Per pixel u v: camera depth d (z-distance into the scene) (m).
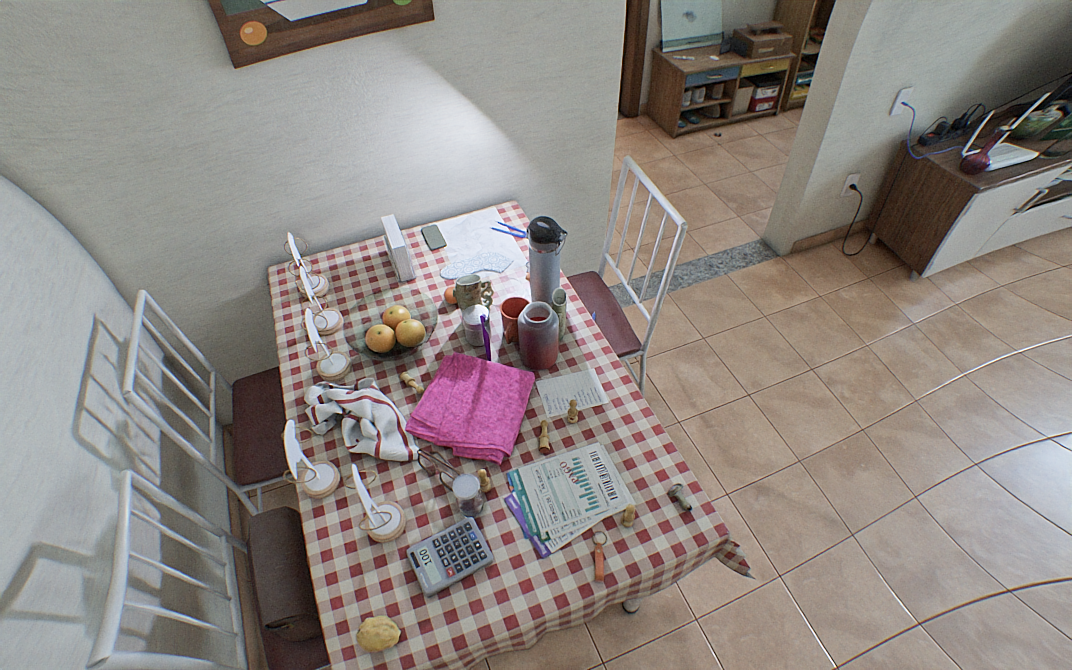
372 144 1.526
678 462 1.192
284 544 1.192
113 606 0.857
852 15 1.858
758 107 3.520
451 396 1.291
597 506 1.131
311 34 1.238
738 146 3.366
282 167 1.471
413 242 1.695
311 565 1.072
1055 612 1.662
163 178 1.349
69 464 1.079
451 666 1.001
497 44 1.453
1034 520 1.820
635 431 1.244
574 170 1.857
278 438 1.587
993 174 2.140
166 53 1.153
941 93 2.275
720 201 3.012
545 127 1.696
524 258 1.631
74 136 1.203
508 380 1.303
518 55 1.498
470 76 1.491
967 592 1.671
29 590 0.948
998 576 1.705
